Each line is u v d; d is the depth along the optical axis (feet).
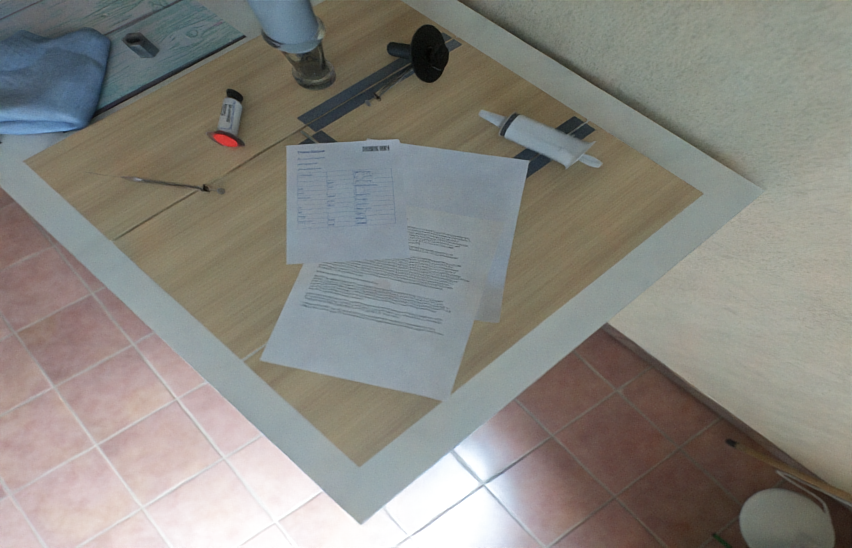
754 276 1.389
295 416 0.806
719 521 3.185
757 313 1.588
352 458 0.747
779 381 2.007
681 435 3.362
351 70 0.998
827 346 1.455
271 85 0.982
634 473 3.273
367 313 0.822
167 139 0.935
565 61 1.121
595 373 3.498
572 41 1.043
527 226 0.885
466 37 1.084
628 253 0.871
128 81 1.025
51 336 3.521
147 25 1.077
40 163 0.913
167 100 0.965
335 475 0.776
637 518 3.188
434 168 0.921
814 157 0.869
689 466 3.294
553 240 0.877
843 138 0.794
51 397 3.377
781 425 2.577
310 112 0.960
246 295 0.832
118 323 3.562
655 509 3.202
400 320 0.818
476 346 0.809
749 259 1.327
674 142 1.000
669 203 0.906
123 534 3.102
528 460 3.290
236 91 0.923
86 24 1.075
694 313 1.995
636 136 1.003
